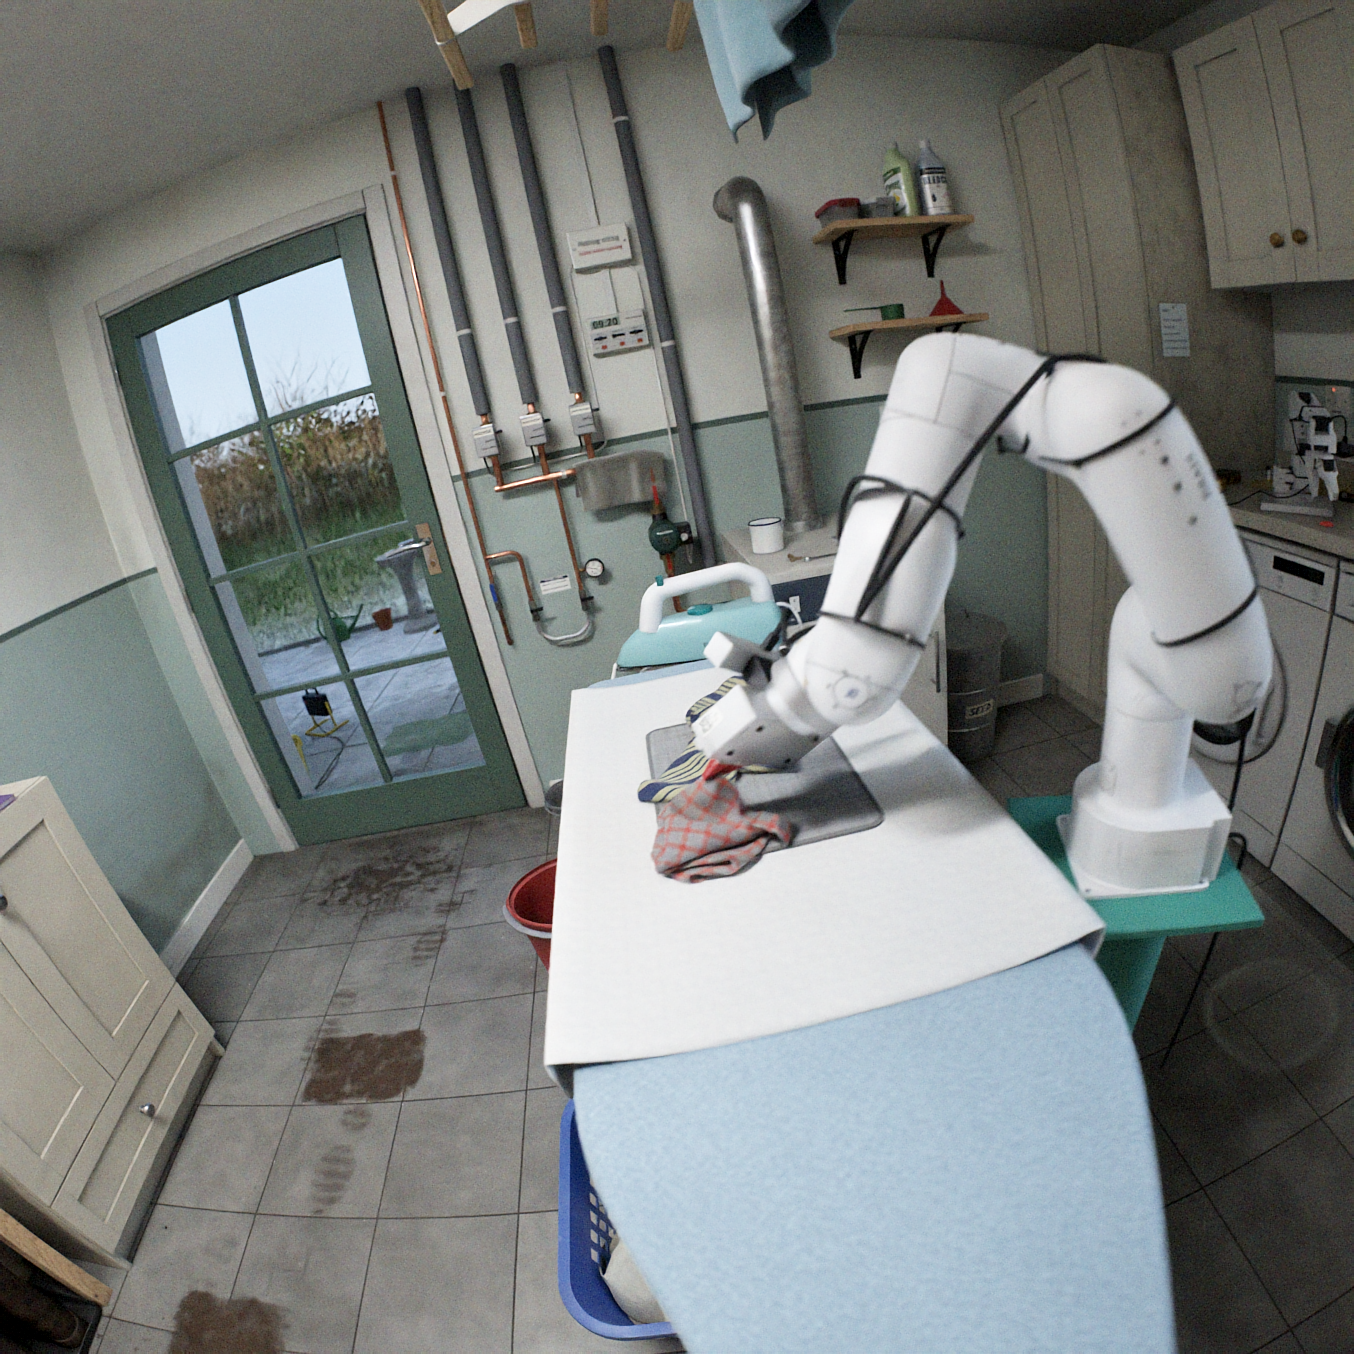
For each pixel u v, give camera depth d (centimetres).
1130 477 33.3
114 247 155.1
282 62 112.0
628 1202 33.0
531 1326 85.0
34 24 61.7
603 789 76.2
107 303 160.8
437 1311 87.9
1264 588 125.7
